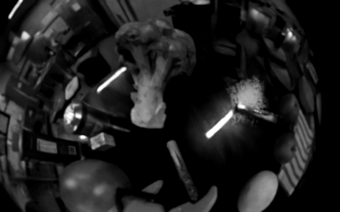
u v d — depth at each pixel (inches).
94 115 7.55
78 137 10.09
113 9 50.32
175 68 6.64
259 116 5.12
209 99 7.36
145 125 5.99
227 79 7.37
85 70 53.57
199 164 6.02
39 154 4.35
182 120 7.49
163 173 6.50
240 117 6.08
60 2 33.81
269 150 4.14
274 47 4.94
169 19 47.29
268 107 5.24
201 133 6.74
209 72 8.10
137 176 6.91
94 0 66.00
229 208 3.69
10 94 34.99
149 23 4.01
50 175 42.86
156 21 4.31
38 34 49.83
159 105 6.32
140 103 6.11
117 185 4.38
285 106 3.45
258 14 4.47
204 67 8.41
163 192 5.93
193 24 6.58
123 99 9.78
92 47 95.88
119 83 10.72
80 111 6.30
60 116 45.57
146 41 4.22
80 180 3.86
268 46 5.15
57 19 56.04
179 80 8.71
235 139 5.73
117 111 9.51
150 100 6.07
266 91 5.65
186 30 7.08
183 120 7.47
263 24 5.00
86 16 63.28
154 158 7.10
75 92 42.30
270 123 4.79
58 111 42.14
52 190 39.88
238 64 6.55
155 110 6.23
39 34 51.00
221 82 7.47
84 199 3.17
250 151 4.94
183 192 5.55
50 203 30.44
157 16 43.06
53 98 91.24
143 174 6.85
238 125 5.96
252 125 5.50
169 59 5.14
